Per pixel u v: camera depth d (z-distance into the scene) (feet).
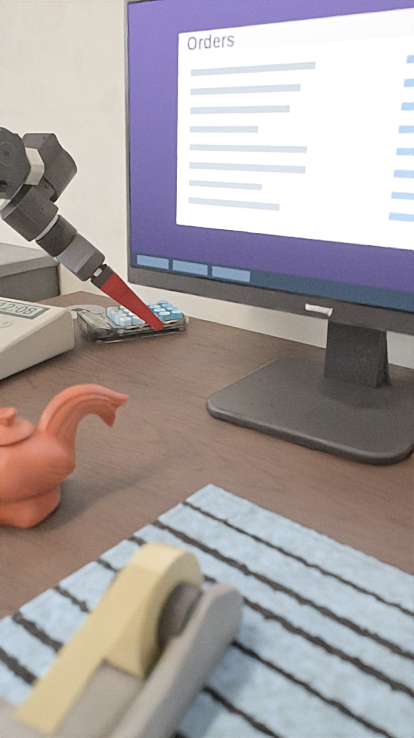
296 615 1.263
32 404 2.242
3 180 2.460
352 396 2.171
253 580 1.359
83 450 1.927
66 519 1.598
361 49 1.709
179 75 2.072
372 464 1.816
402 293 1.801
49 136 2.621
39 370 2.543
